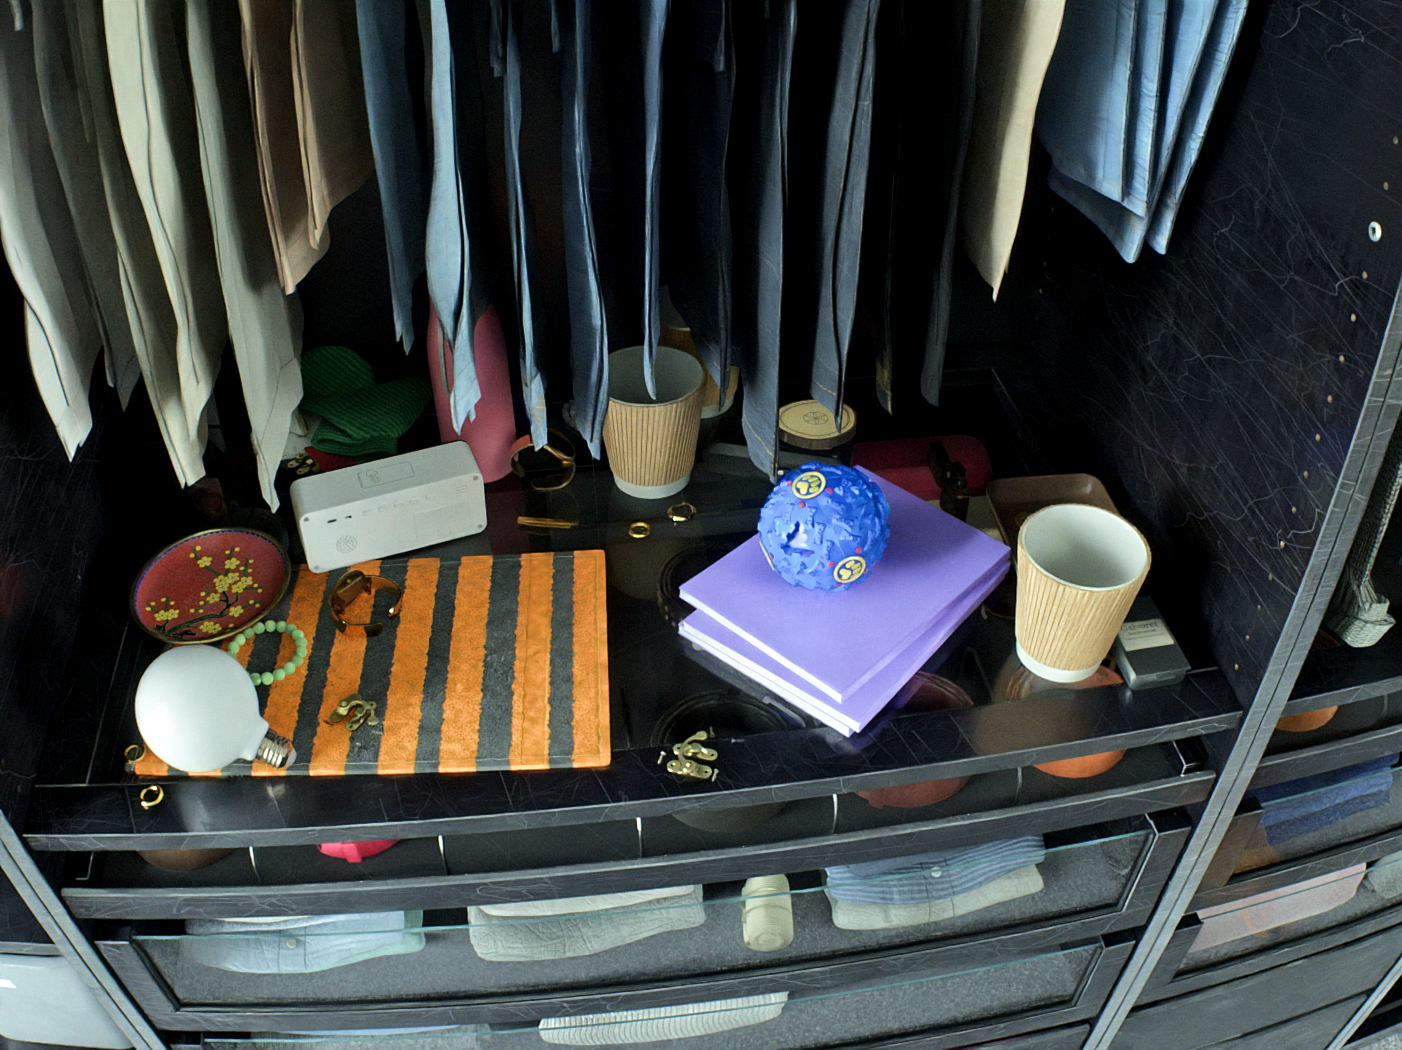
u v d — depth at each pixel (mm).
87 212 765
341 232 1146
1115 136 816
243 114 815
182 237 750
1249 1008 1293
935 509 1057
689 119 840
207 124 724
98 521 1056
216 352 847
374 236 1155
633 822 957
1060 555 950
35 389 925
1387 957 1311
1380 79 634
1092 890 1098
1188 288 935
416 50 890
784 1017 1203
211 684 810
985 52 816
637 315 1252
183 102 773
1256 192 810
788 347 1301
